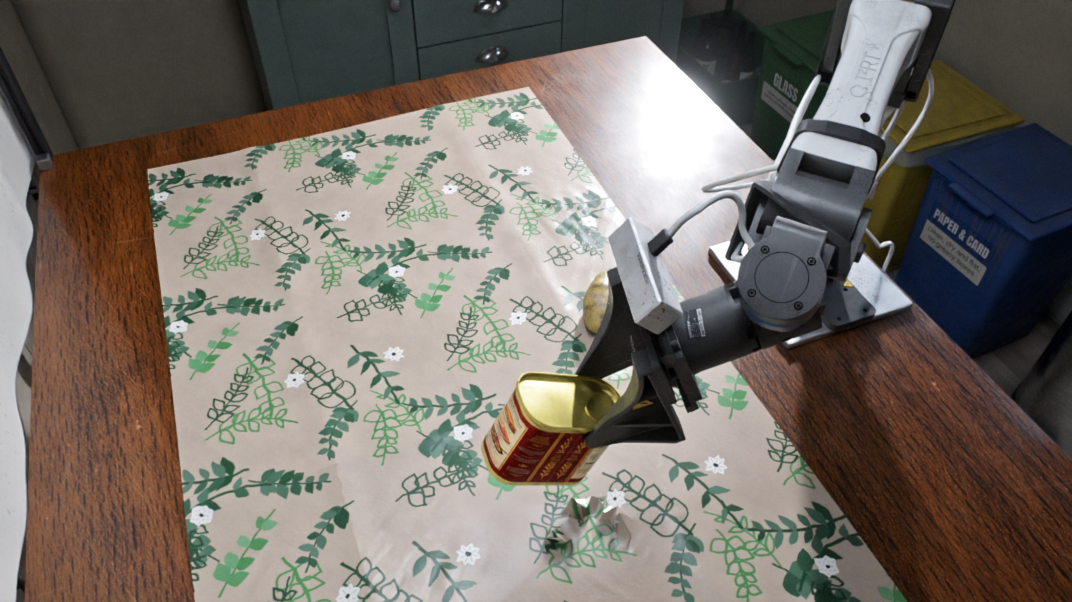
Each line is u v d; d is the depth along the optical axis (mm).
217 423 927
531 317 1046
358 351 1004
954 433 924
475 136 1325
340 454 895
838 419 937
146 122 2516
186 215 1184
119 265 1110
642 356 583
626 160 1284
